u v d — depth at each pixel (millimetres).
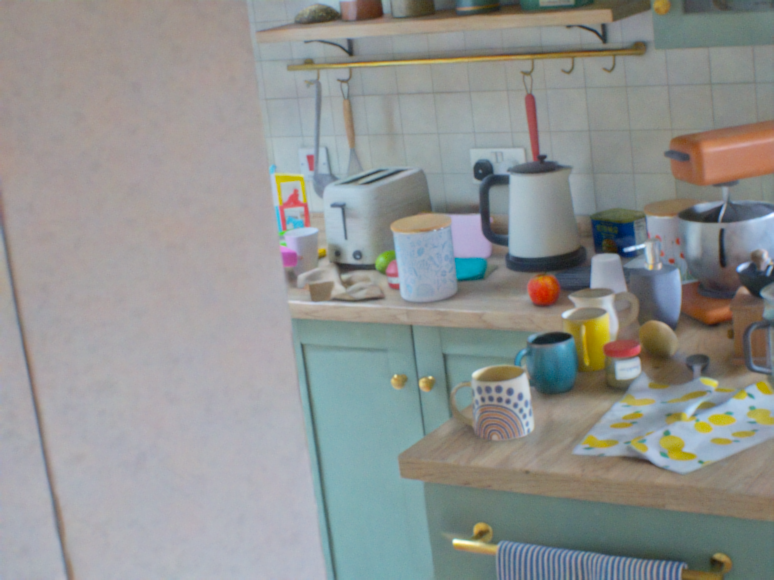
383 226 3529
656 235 3070
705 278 2868
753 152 2807
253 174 767
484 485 2313
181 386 768
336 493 3497
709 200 3428
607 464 2246
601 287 2989
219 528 792
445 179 3775
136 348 753
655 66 3406
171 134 743
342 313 3296
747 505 2091
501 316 3089
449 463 2336
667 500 2155
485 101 3656
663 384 2546
